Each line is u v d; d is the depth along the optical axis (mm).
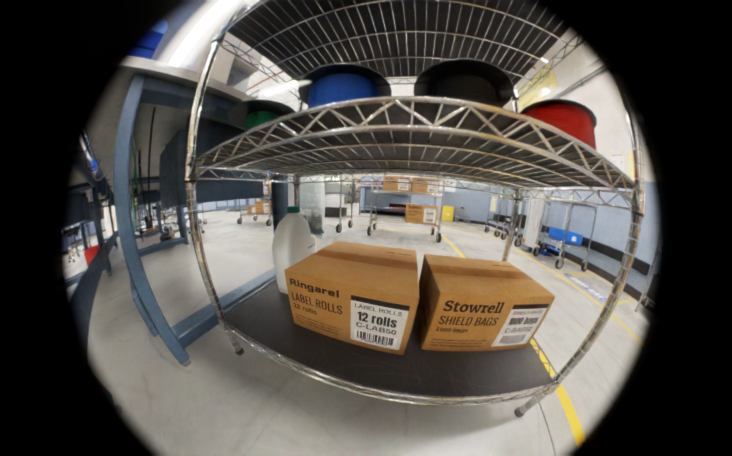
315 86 179
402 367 262
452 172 399
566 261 1196
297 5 113
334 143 246
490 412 207
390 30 211
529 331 226
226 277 836
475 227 3489
